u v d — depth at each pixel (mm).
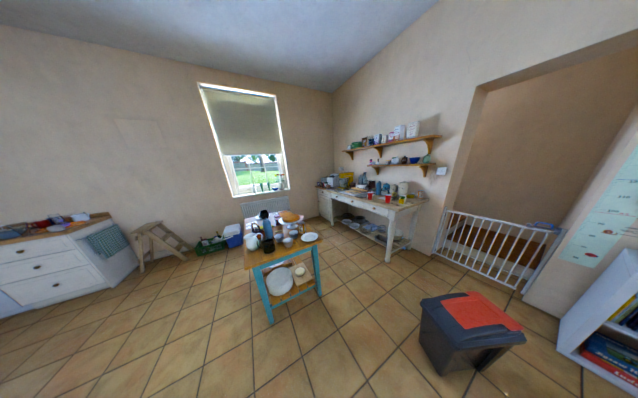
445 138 1537
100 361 1083
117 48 1628
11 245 1347
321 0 1285
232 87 2210
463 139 1455
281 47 1766
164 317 1382
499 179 2001
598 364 872
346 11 1394
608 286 835
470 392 830
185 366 1023
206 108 2235
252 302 1475
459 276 1620
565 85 1472
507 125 1840
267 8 1321
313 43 1739
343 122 2907
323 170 3459
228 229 2526
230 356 1061
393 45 1777
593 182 1153
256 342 1136
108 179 1865
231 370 987
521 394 811
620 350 869
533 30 987
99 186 1845
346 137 2930
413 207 1795
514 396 806
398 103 1881
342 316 1284
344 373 938
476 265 1762
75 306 1568
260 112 2541
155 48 1661
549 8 925
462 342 725
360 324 1212
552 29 932
